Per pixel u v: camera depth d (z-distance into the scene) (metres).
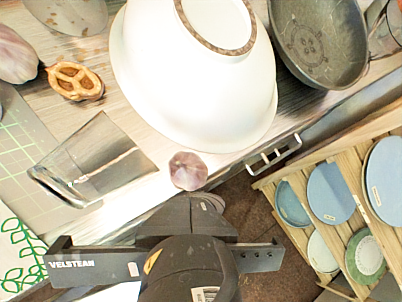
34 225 0.260
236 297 0.119
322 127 1.038
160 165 0.323
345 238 1.035
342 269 1.033
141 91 0.288
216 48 0.242
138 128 0.310
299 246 1.287
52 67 0.255
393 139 0.667
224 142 0.352
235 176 1.220
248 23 0.266
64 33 0.271
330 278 1.397
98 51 0.287
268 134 0.405
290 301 1.406
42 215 0.263
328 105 0.470
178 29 0.238
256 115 0.332
